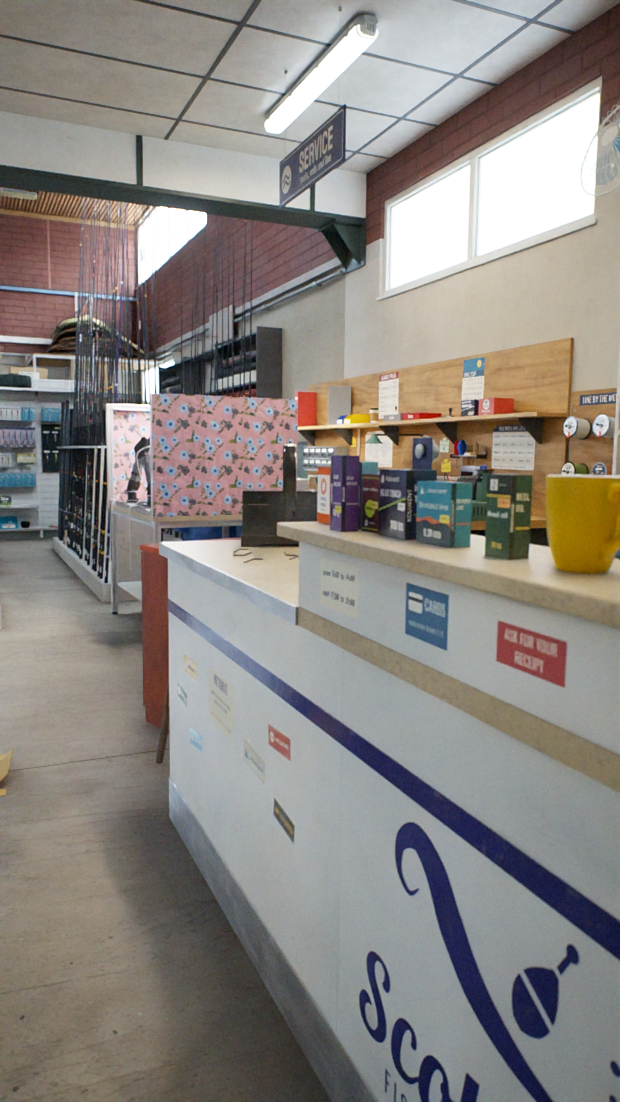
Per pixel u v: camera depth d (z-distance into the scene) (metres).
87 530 7.529
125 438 5.899
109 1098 1.505
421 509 1.174
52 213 12.306
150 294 12.140
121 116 4.801
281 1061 1.602
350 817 1.390
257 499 2.445
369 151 5.306
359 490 1.361
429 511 1.155
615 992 0.825
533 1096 0.954
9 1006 1.750
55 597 6.616
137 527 6.479
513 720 0.927
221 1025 1.700
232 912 2.043
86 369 7.798
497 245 4.497
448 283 4.832
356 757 1.360
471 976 1.065
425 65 4.124
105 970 1.875
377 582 1.225
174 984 1.829
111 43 3.942
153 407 4.669
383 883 1.287
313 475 6.694
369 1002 1.348
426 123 4.839
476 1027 1.059
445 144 4.806
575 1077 0.885
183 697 2.440
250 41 3.906
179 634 2.461
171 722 2.603
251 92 4.459
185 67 4.178
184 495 4.817
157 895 2.195
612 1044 0.831
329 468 1.430
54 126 4.871
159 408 4.689
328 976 1.504
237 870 2.004
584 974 0.866
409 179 5.196
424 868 1.166
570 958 0.885
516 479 0.989
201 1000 1.777
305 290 6.691
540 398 4.078
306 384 6.851
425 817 1.159
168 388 10.370
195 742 2.329
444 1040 1.134
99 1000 1.773
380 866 1.294
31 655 4.740
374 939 1.323
